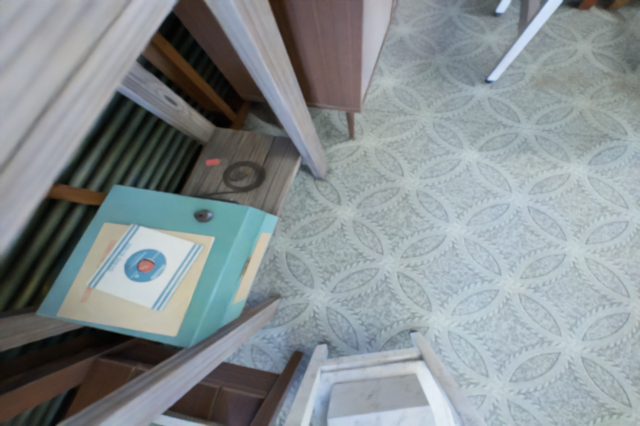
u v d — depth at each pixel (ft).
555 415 1.902
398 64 2.958
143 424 0.831
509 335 2.074
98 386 1.517
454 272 2.237
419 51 3.002
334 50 1.388
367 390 1.486
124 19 0.450
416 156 2.594
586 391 1.938
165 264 1.196
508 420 1.906
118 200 1.324
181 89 2.152
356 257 2.325
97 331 1.985
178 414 1.451
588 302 2.121
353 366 1.668
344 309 2.188
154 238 1.235
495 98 2.760
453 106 2.753
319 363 1.718
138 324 1.127
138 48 0.487
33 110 0.367
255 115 2.831
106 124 1.666
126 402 0.742
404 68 2.936
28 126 0.367
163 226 1.271
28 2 0.334
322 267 2.302
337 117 2.776
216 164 1.929
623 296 2.123
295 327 2.162
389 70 2.937
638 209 2.334
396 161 2.587
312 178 2.571
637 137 2.550
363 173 2.563
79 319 1.145
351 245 2.351
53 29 0.364
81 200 1.452
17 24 0.330
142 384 0.829
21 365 1.469
